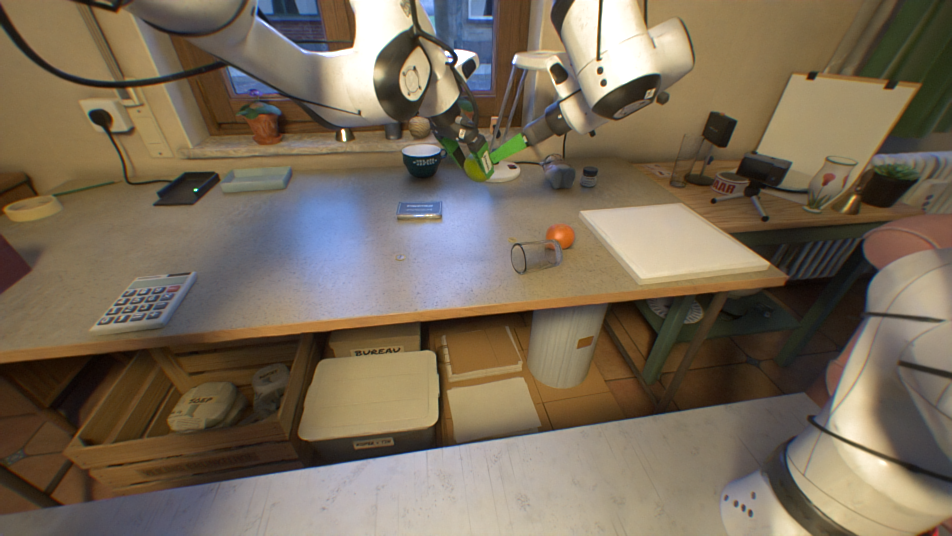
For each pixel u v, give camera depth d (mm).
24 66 962
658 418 614
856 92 1150
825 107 1217
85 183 1095
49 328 613
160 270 749
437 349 1475
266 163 1199
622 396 1404
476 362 1414
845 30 1242
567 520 490
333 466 543
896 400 337
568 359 1294
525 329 1649
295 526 480
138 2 265
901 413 336
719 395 1414
